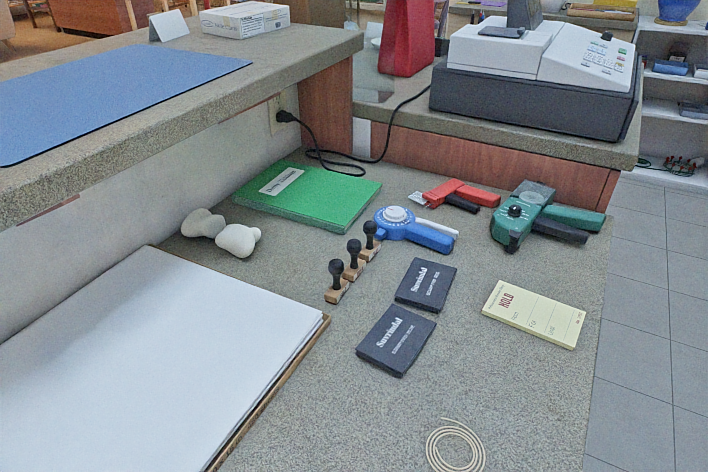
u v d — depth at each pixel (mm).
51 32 5665
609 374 1545
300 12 1255
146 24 5309
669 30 2188
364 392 614
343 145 1178
